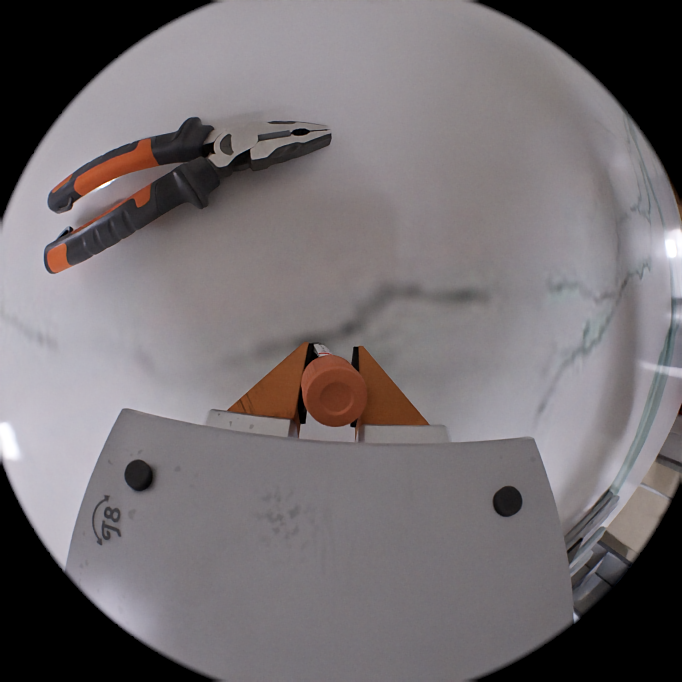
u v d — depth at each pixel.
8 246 0.084
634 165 0.214
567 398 0.190
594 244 0.183
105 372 0.122
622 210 0.197
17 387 0.100
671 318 0.276
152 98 0.103
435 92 0.139
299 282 0.139
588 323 0.187
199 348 0.133
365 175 0.139
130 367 0.126
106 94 0.088
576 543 0.204
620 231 0.196
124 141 0.105
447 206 0.150
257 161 0.115
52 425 0.113
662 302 0.250
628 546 0.744
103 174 0.091
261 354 0.140
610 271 0.192
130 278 0.121
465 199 0.151
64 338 0.112
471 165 0.150
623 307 0.204
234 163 0.114
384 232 0.144
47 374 0.110
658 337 0.251
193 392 0.135
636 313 0.216
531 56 0.152
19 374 0.101
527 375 0.175
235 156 0.110
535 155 0.160
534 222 0.164
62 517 0.114
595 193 0.181
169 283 0.126
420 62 0.134
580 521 0.247
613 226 0.192
